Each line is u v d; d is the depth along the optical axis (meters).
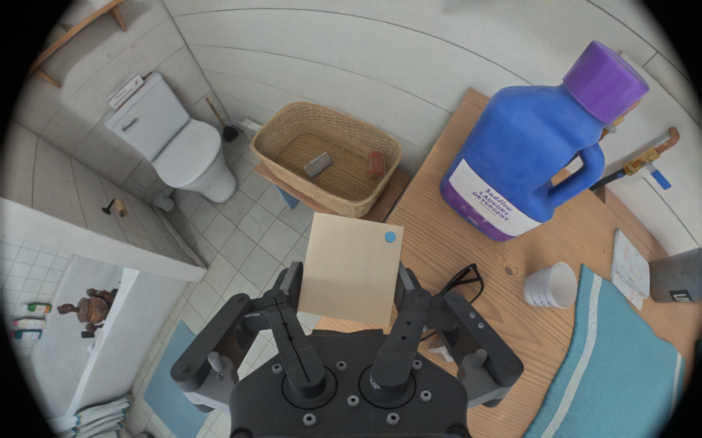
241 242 1.228
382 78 0.560
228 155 1.453
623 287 0.255
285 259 1.197
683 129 0.131
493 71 0.357
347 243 0.135
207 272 1.162
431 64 0.437
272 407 0.050
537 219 0.203
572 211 0.316
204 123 0.989
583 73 0.085
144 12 0.511
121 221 0.675
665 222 0.253
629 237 0.296
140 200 1.108
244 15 0.525
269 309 0.095
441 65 0.424
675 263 0.194
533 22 0.220
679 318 0.214
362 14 0.394
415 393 0.057
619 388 0.188
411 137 0.715
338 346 0.078
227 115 1.474
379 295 0.130
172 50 0.778
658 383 0.170
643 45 0.118
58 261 0.642
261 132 0.748
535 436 0.183
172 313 1.063
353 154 0.895
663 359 0.187
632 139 0.222
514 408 0.210
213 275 1.157
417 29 0.369
